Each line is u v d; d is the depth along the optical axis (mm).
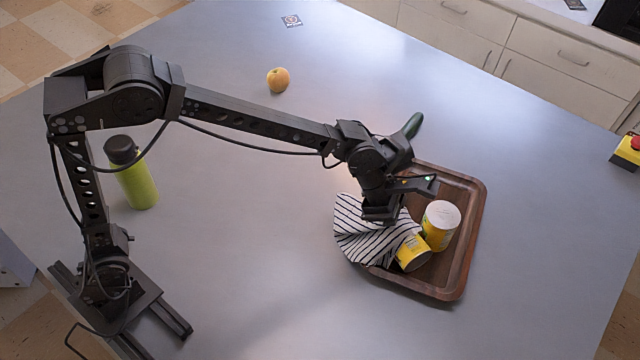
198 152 1230
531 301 1002
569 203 1168
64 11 3023
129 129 1273
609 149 1289
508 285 1023
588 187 1202
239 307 971
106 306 864
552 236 1106
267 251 1055
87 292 826
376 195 894
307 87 1405
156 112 565
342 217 1086
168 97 573
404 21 2001
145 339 924
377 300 991
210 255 1044
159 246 1053
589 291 1021
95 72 578
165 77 568
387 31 1597
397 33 1592
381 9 2039
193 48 1502
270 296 988
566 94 1737
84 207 688
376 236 1012
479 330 958
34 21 2945
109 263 795
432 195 834
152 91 539
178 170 1190
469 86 1433
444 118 1342
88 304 899
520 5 1621
